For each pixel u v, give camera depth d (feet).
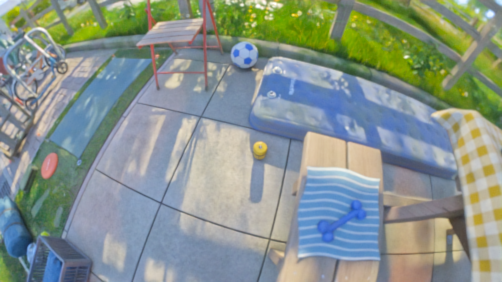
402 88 3.933
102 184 2.868
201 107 3.833
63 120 3.782
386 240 2.235
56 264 1.495
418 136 2.978
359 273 1.004
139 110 3.847
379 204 1.303
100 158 3.185
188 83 4.272
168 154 3.237
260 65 4.610
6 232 1.427
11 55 4.406
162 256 2.270
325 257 1.117
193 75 4.435
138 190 2.848
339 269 1.051
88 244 2.205
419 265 1.815
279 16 5.655
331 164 1.540
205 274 2.158
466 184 0.637
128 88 4.285
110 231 2.403
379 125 3.139
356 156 1.574
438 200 0.948
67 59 6.085
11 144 2.674
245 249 2.376
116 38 5.649
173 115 3.732
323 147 1.637
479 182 0.523
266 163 3.131
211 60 4.777
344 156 1.579
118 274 2.008
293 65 4.103
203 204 2.754
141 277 2.041
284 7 6.297
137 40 5.344
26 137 3.515
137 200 2.749
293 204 2.733
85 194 2.726
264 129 3.397
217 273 2.172
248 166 3.105
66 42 6.611
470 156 0.645
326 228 1.148
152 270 2.129
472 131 0.653
